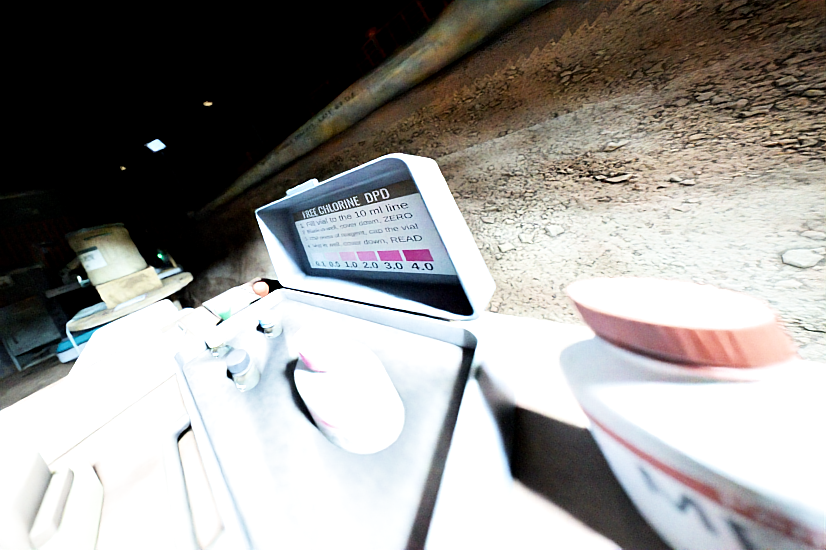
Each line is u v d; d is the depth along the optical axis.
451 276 0.219
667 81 0.363
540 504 0.100
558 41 0.432
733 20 0.316
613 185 0.432
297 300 0.336
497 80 0.515
